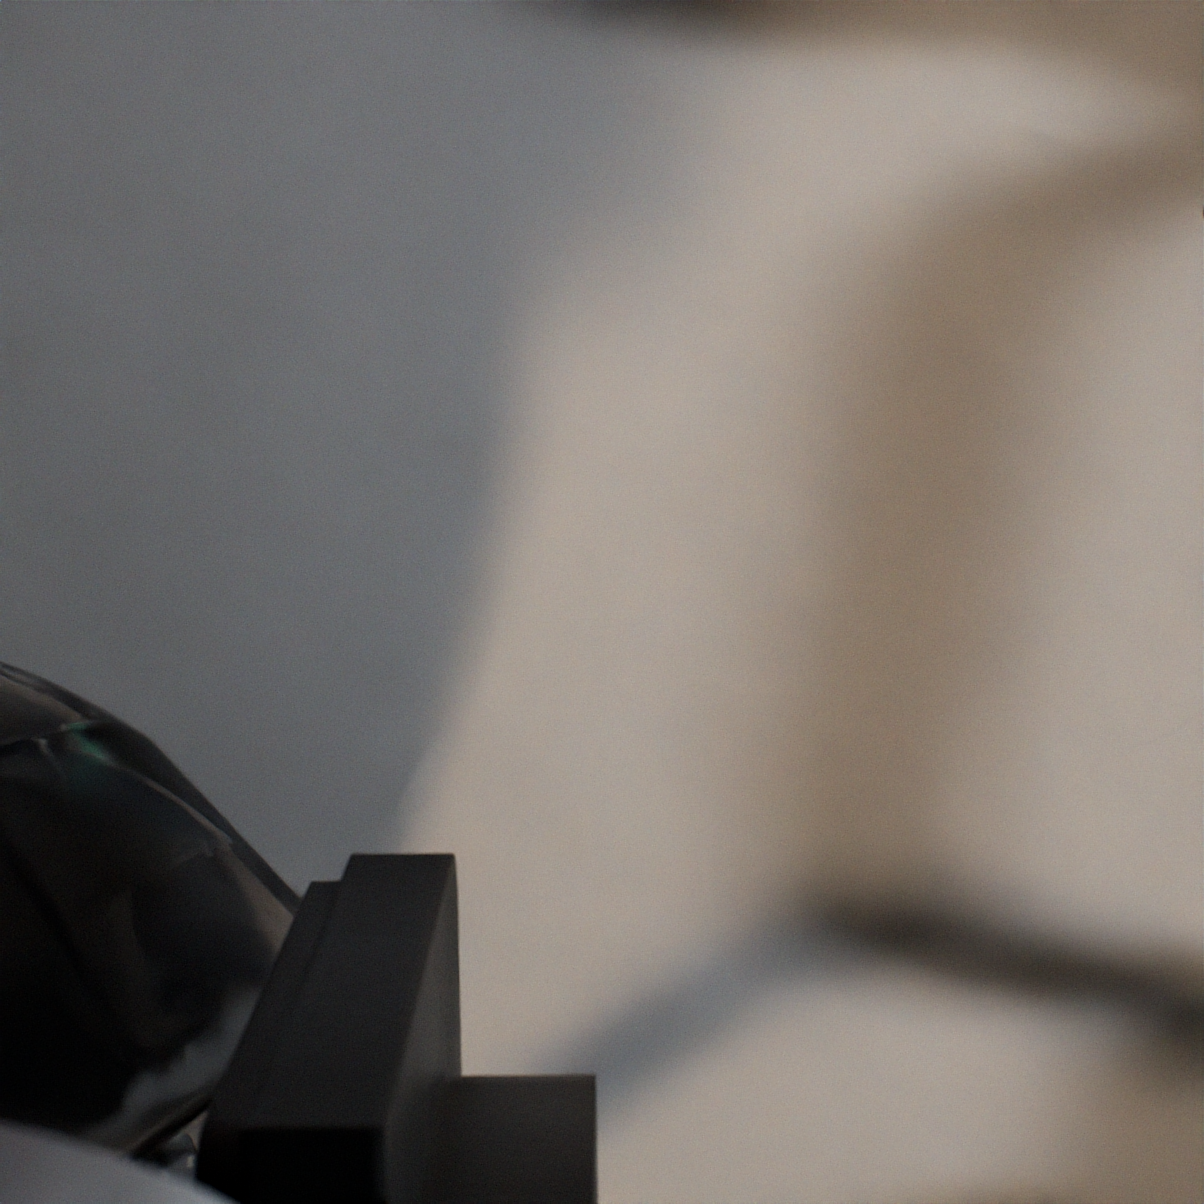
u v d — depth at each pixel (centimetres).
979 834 17.4
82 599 17.6
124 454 17.5
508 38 17.1
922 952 17.5
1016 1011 17.5
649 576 17.4
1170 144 17.0
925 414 17.2
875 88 17.0
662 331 17.2
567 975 17.6
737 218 17.1
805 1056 17.6
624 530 17.3
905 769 17.4
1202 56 16.9
